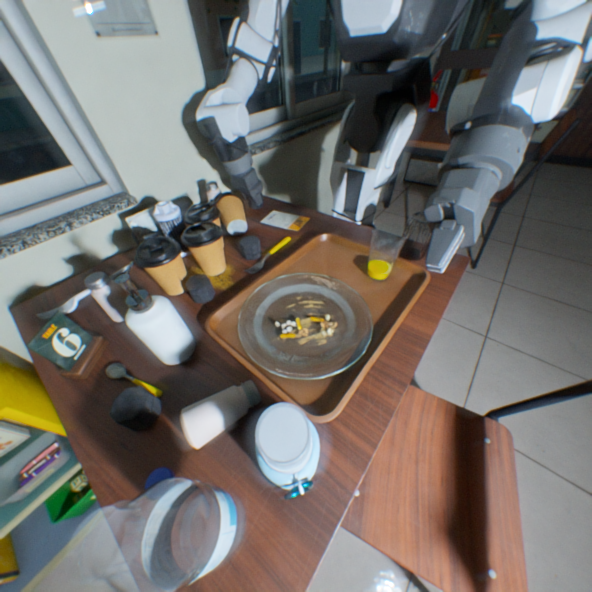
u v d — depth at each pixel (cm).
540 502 80.7
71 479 86.4
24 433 68.6
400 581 70.9
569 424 95.7
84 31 49.4
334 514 27.6
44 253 59.7
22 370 59.4
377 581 71.2
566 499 80.7
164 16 57.7
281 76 99.3
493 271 159.1
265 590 24.1
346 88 56.9
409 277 53.5
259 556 25.7
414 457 54.8
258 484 30.0
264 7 57.3
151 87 61.7
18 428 67.9
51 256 61.0
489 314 135.3
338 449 32.0
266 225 74.4
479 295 145.5
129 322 34.2
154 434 34.8
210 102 59.5
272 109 102.3
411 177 259.2
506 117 28.5
